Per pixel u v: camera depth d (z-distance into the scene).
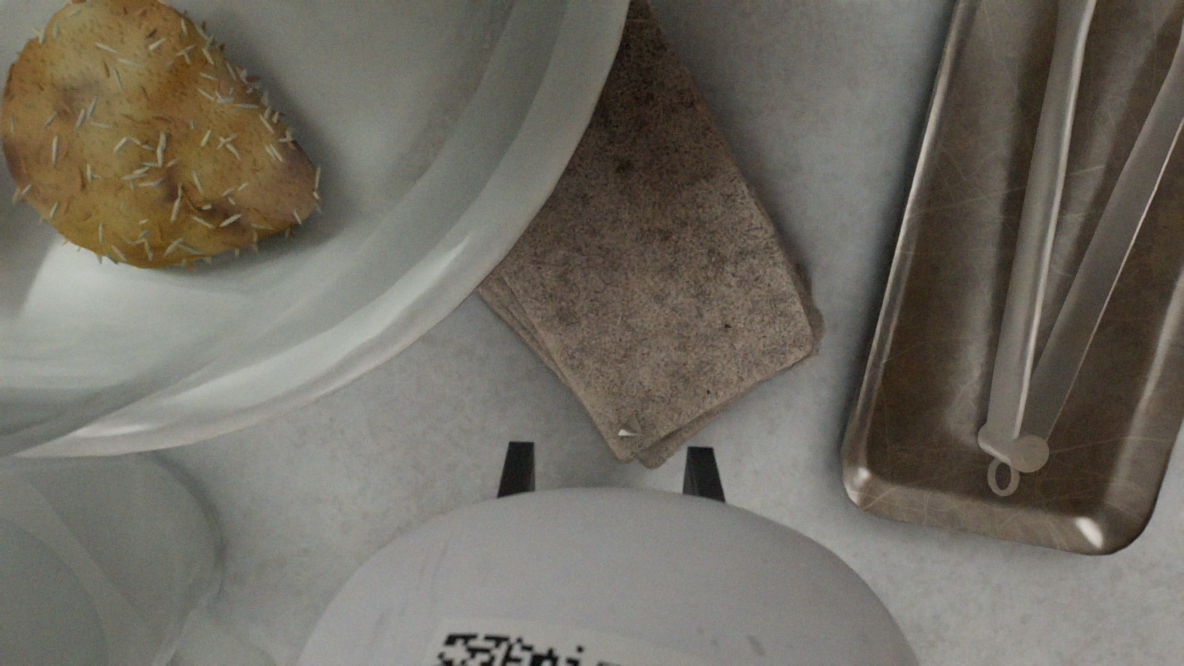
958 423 0.266
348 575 0.271
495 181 0.163
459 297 0.164
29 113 0.144
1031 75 0.249
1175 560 0.279
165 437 0.166
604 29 0.156
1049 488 0.271
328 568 0.271
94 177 0.147
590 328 0.217
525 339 0.237
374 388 0.261
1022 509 0.271
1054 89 0.236
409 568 0.069
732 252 0.217
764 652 0.057
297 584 0.271
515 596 0.061
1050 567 0.278
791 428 0.268
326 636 0.067
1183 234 0.258
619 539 0.067
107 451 0.167
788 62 0.249
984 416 0.266
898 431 0.266
